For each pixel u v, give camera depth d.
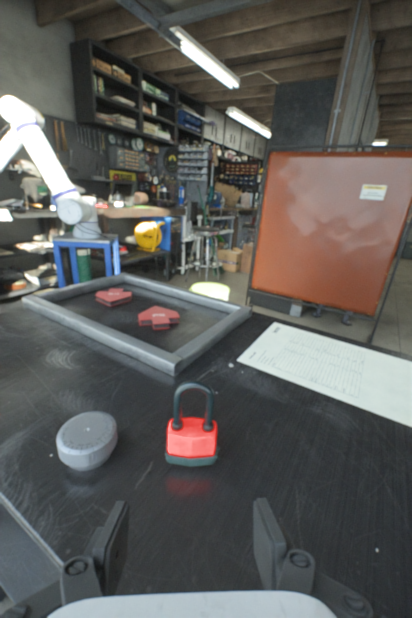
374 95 3.397
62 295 0.711
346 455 0.333
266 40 2.695
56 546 0.228
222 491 0.282
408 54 2.783
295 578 0.108
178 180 4.176
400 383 0.479
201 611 0.086
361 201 2.136
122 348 0.500
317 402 0.418
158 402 0.394
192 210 3.560
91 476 0.286
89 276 2.818
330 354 0.554
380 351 0.581
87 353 0.496
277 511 0.267
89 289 0.776
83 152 3.258
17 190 2.800
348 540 0.248
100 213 2.647
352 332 2.649
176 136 4.067
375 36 2.529
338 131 2.252
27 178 2.661
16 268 2.981
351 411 0.405
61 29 2.758
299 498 0.281
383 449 0.345
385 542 0.249
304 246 2.448
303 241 2.437
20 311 0.635
